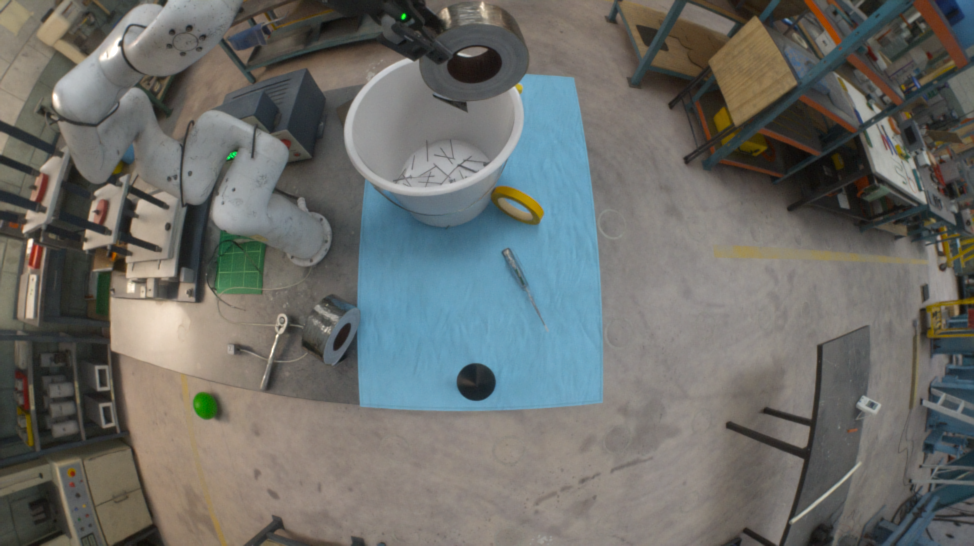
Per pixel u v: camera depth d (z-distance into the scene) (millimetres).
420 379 670
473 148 744
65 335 839
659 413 1393
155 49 119
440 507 1310
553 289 703
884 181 813
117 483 886
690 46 1494
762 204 1575
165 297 648
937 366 1405
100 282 1193
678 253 1510
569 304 699
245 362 661
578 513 1312
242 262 695
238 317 677
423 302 693
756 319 1469
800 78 753
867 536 1024
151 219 596
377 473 1328
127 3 838
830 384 702
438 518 1299
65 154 206
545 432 1377
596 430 1380
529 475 1344
